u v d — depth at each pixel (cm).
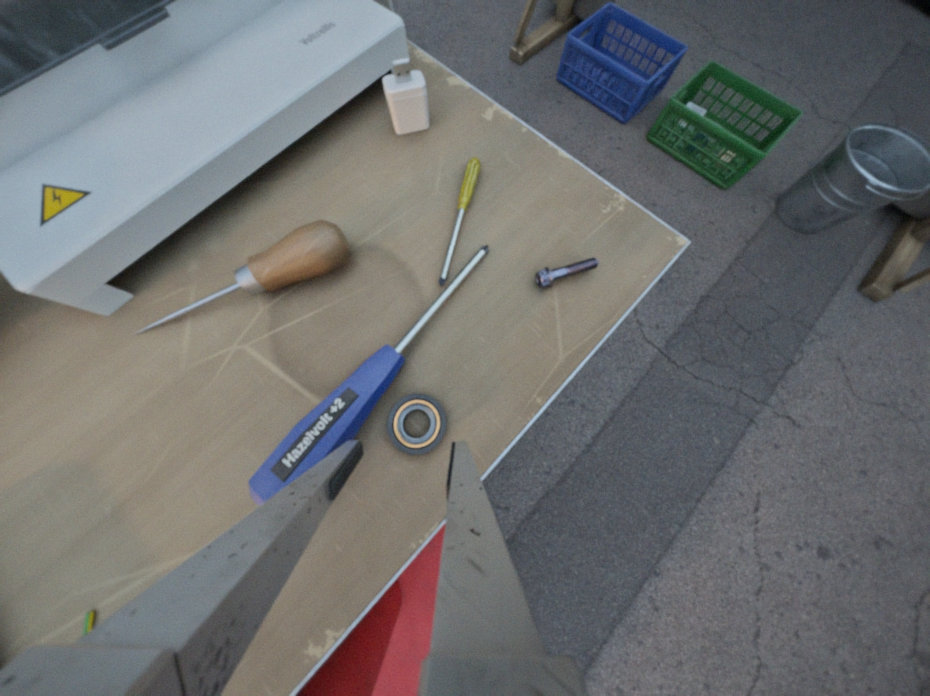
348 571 15.6
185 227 21.4
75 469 16.8
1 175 17.7
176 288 20.0
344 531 16.1
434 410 17.3
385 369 16.7
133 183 17.6
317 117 21.7
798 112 109.0
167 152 18.3
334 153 23.5
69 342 18.9
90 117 19.0
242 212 21.8
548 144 24.0
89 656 5.3
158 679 5.2
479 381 18.5
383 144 23.8
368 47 21.4
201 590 6.9
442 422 17.1
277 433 17.5
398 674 74.0
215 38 21.0
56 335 19.0
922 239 107.2
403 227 21.6
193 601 6.6
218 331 19.2
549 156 23.6
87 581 15.3
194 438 17.4
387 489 16.7
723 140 107.3
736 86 115.6
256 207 21.9
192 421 17.6
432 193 22.5
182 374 18.4
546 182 22.9
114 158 18.1
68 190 17.4
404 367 18.7
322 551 15.8
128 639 5.9
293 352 18.9
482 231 21.6
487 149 23.7
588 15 137.8
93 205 17.2
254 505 16.4
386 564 15.7
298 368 18.6
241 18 21.4
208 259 20.7
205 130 18.8
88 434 17.3
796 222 111.4
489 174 23.0
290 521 9.2
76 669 5.2
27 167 17.9
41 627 14.8
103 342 18.9
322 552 15.8
